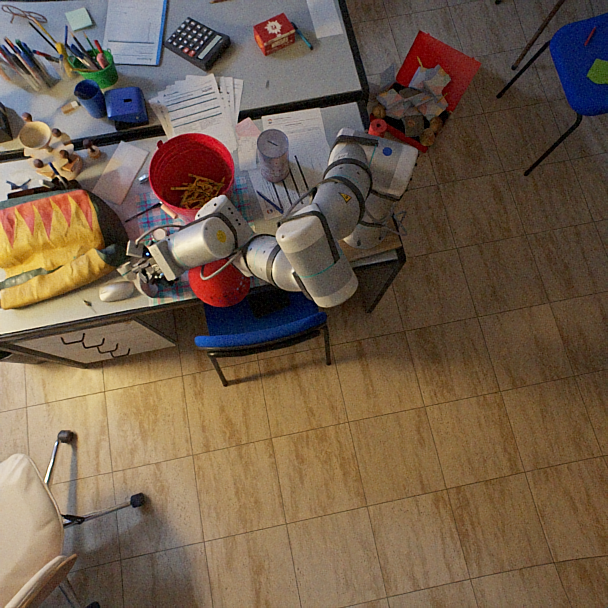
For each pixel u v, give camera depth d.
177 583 1.911
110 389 2.106
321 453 2.036
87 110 1.571
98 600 1.898
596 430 2.061
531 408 2.085
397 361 2.137
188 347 2.153
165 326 1.956
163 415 2.077
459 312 2.195
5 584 1.491
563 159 2.395
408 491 1.998
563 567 1.928
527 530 1.960
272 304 1.709
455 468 2.022
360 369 2.127
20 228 1.404
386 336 2.166
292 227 0.824
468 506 1.983
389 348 2.152
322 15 1.713
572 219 2.312
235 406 2.086
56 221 1.408
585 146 2.413
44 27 1.696
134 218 1.513
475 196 2.344
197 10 1.719
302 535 1.955
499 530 1.960
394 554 1.937
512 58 2.548
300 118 1.605
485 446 2.044
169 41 1.662
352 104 1.619
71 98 1.626
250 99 1.625
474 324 2.180
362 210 0.945
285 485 2.004
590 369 2.128
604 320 2.185
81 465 2.025
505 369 2.128
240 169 1.556
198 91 1.628
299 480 2.009
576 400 2.093
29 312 1.435
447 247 2.276
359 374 2.122
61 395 2.100
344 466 2.023
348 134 1.090
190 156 1.428
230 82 1.639
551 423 2.068
